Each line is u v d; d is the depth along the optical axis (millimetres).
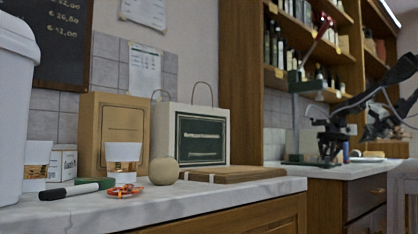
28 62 451
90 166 784
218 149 1049
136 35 1203
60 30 964
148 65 1225
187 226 553
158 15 1275
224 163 1069
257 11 1402
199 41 1464
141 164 881
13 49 414
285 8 1676
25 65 445
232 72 1479
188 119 952
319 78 1468
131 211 468
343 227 1094
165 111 913
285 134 2002
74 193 524
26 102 451
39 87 913
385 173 1514
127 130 855
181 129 929
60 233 388
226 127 1086
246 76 1420
